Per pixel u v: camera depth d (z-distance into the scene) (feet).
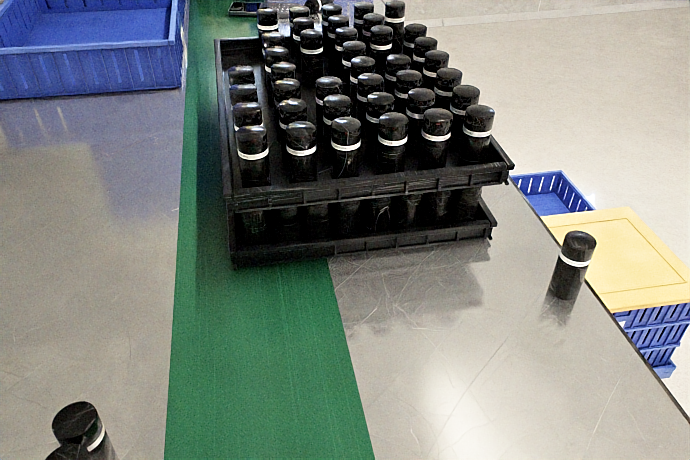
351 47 2.344
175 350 1.787
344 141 1.847
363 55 2.363
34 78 3.015
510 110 8.638
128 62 3.062
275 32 2.463
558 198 5.704
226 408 1.628
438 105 2.210
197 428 1.581
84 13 4.027
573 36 10.867
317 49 2.468
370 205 2.046
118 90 3.135
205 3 4.269
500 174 1.999
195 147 2.712
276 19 2.678
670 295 3.955
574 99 8.903
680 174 7.313
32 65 2.986
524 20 11.530
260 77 2.656
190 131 2.828
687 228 6.486
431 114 1.910
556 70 9.718
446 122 1.881
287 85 2.070
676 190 7.047
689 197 6.936
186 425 1.588
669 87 9.197
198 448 1.536
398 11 2.739
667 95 8.986
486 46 10.527
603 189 7.065
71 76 3.253
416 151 2.121
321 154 2.147
